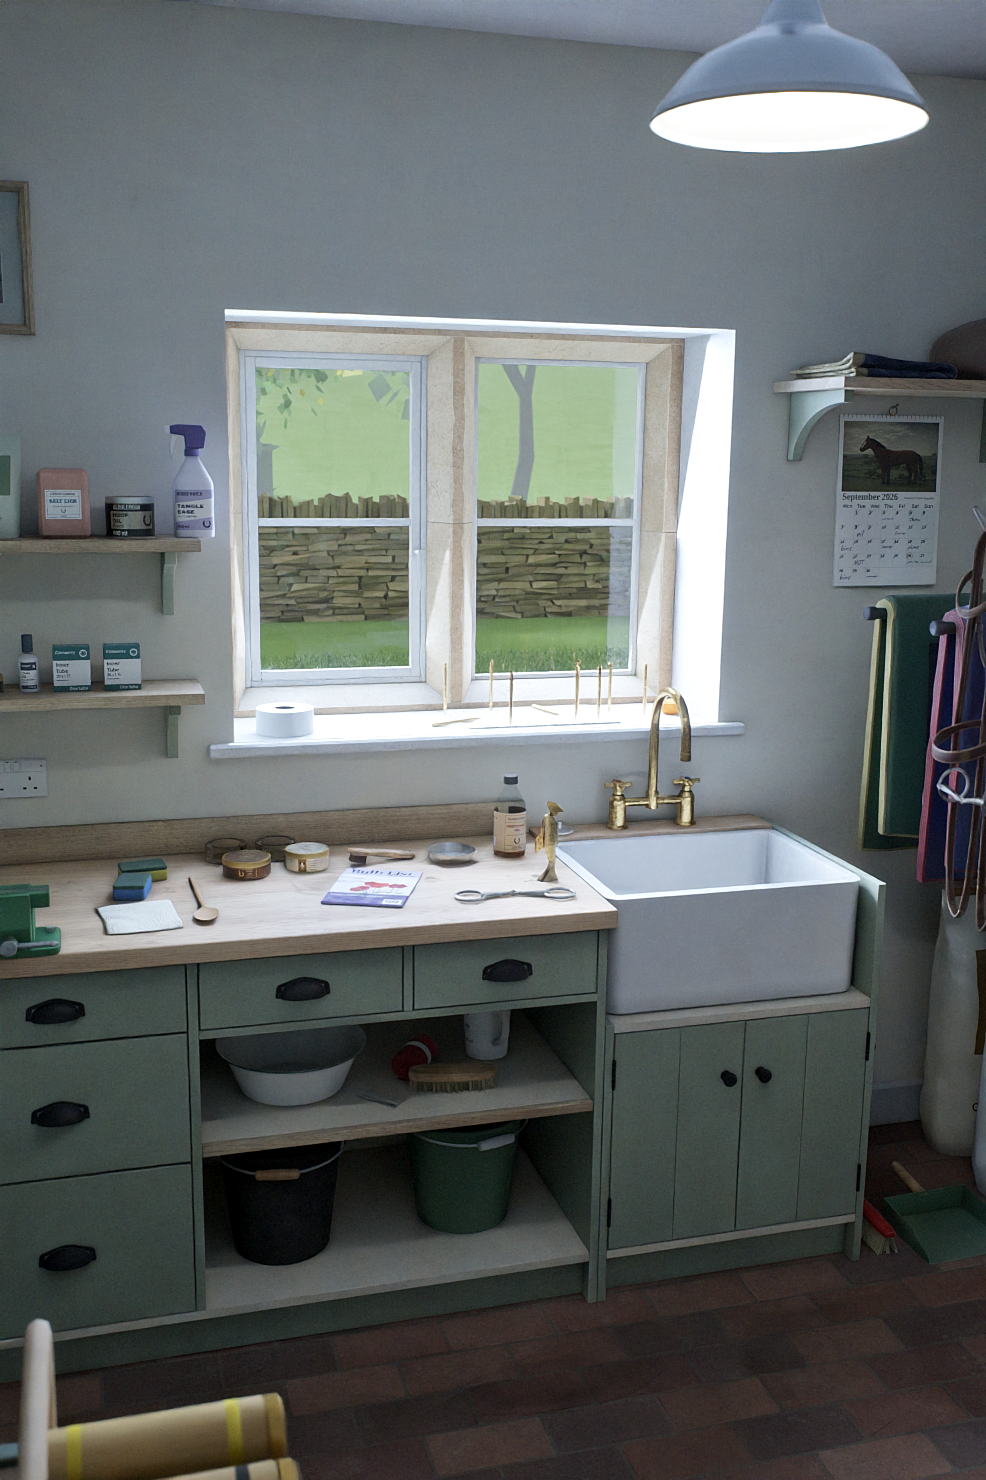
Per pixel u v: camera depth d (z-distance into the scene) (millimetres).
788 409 3477
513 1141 3097
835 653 3643
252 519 3557
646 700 3653
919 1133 3908
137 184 2975
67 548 2885
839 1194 3237
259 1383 2829
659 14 2967
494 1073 3058
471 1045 3215
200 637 3192
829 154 3379
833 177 3393
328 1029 3180
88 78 2911
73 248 2965
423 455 3642
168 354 3057
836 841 3752
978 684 3104
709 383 3551
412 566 3692
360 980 2815
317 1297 2925
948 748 3222
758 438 3470
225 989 2741
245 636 3606
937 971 3737
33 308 2947
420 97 3098
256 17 2976
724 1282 3194
